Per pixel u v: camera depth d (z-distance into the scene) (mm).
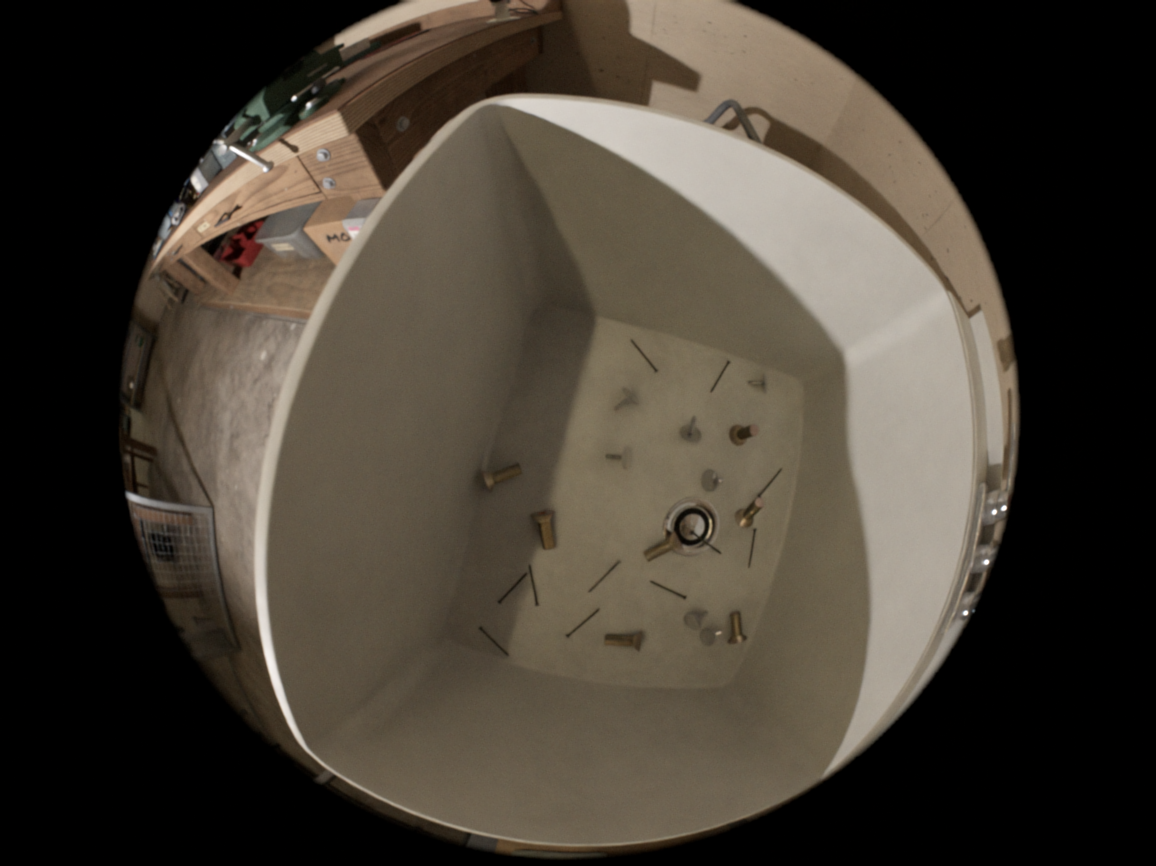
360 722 153
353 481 180
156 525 782
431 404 267
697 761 184
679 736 241
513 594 402
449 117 357
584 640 388
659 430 447
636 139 194
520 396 457
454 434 327
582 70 528
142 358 962
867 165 319
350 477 177
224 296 917
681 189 232
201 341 1094
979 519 85
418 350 227
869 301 247
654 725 269
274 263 929
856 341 318
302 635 122
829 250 221
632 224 292
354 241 138
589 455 441
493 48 306
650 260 336
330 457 156
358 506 188
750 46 259
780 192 192
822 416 399
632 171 228
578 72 537
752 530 418
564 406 454
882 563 209
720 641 382
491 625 392
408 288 192
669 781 153
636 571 409
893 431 249
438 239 204
